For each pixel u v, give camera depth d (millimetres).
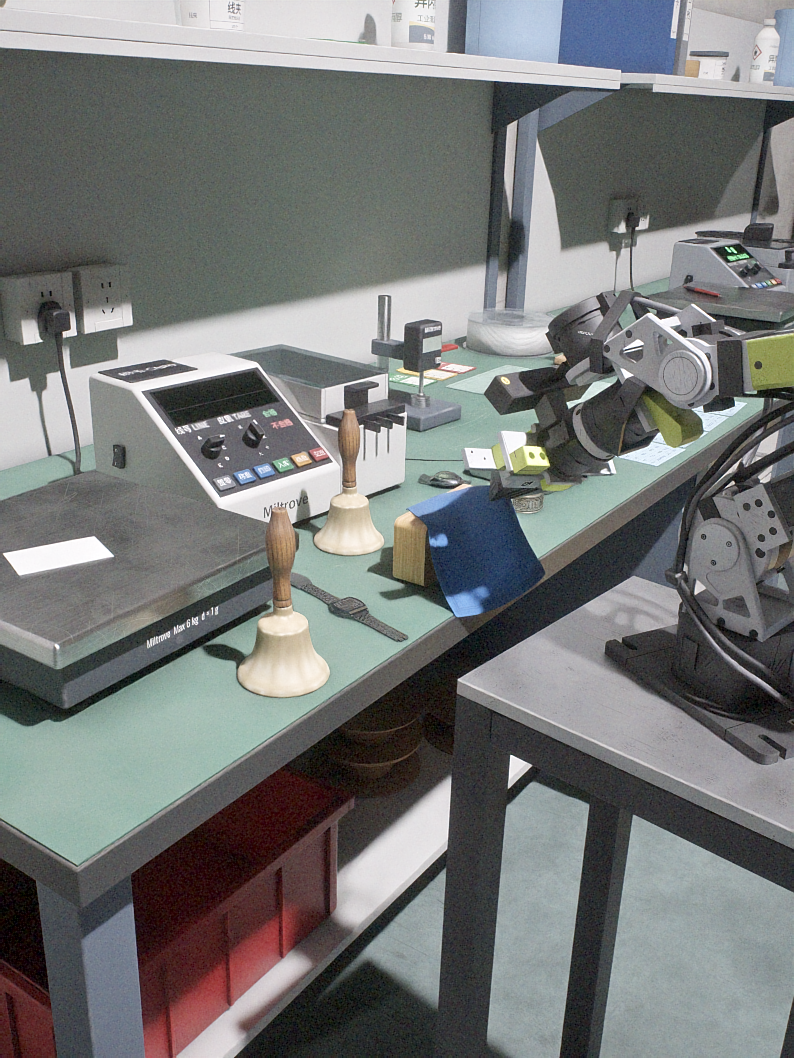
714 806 811
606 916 1300
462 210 2244
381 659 979
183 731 858
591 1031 1371
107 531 1023
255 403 1298
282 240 1802
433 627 1042
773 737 867
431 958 1770
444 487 1422
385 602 1090
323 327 1951
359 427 1310
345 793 1495
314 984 1710
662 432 920
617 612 1096
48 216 1411
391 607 1080
